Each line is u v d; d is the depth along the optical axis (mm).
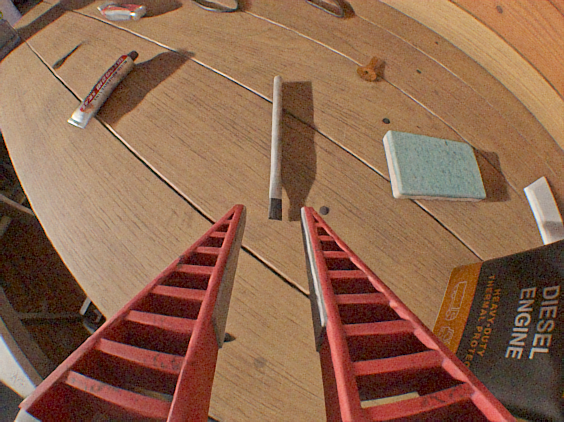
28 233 999
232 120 227
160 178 226
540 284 92
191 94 235
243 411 150
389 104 249
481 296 141
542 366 64
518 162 247
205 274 69
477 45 288
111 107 226
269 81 246
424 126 244
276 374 162
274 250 192
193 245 81
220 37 269
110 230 186
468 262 198
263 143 220
